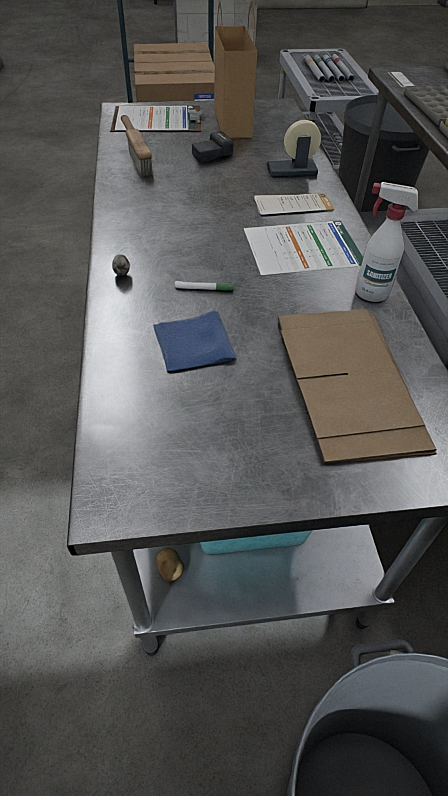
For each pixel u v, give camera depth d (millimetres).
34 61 4760
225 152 1667
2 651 1488
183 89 2473
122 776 1303
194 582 1376
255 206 1484
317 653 1499
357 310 1170
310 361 1055
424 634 1538
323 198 1511
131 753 1335
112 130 1796
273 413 985
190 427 960
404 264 2312
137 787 1289
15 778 1297
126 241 1356
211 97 2512
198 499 861
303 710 1404
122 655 1486
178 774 1308
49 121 3896
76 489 870
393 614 1574
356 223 1433
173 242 1357
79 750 1337
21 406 2083
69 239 2869
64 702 1407
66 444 1965
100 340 1108
